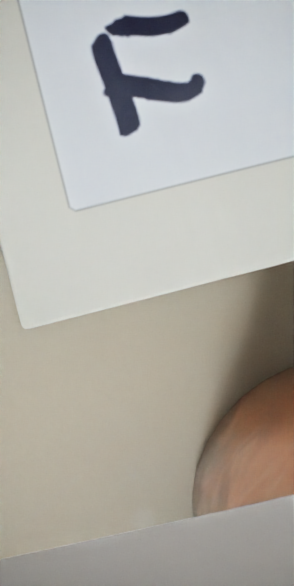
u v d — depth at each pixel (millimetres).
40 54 274
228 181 283
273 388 384
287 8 277
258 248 286
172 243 284
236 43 278
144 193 281
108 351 390
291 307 393
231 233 285
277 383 386
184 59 277
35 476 394
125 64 276
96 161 279
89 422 393
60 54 274
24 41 273
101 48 275
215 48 277
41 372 388
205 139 280
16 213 279
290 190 284
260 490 335
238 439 372
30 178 278
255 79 279
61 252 281
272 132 282
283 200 285
